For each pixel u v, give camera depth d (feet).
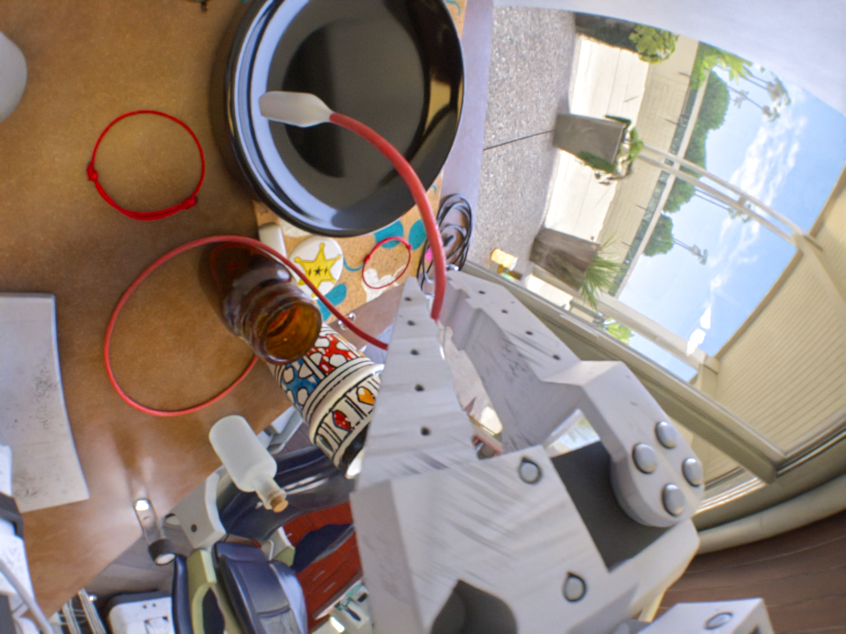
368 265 0.941
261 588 2.349
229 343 0.680
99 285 0.366
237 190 0.517
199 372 0.638
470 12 0.644
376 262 0.963
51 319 0.285
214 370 0.675
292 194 0.551
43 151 0.190
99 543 0.475
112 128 0.269
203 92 0.356
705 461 7.314
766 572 2.051
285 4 0.304
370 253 0.905
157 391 0.554
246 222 0.571
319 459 2.809
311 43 0.405
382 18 0.460
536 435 0.225
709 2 0.647
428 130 0.755
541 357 0.236
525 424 0.238
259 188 0.461
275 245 0.602
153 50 0.246
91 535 0.448
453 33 0.553
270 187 0.486
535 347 0.245
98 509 0.466
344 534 3.640
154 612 3.238
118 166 0.310
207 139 0.413
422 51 0.582
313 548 3.457
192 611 1.511
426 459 0.164
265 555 3.228
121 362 0.455
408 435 0.175
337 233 0.661
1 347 0.206
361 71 0.518
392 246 0.984
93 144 0.256
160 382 0.554
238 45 0.287
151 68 0.263
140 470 0.568
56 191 0.237
